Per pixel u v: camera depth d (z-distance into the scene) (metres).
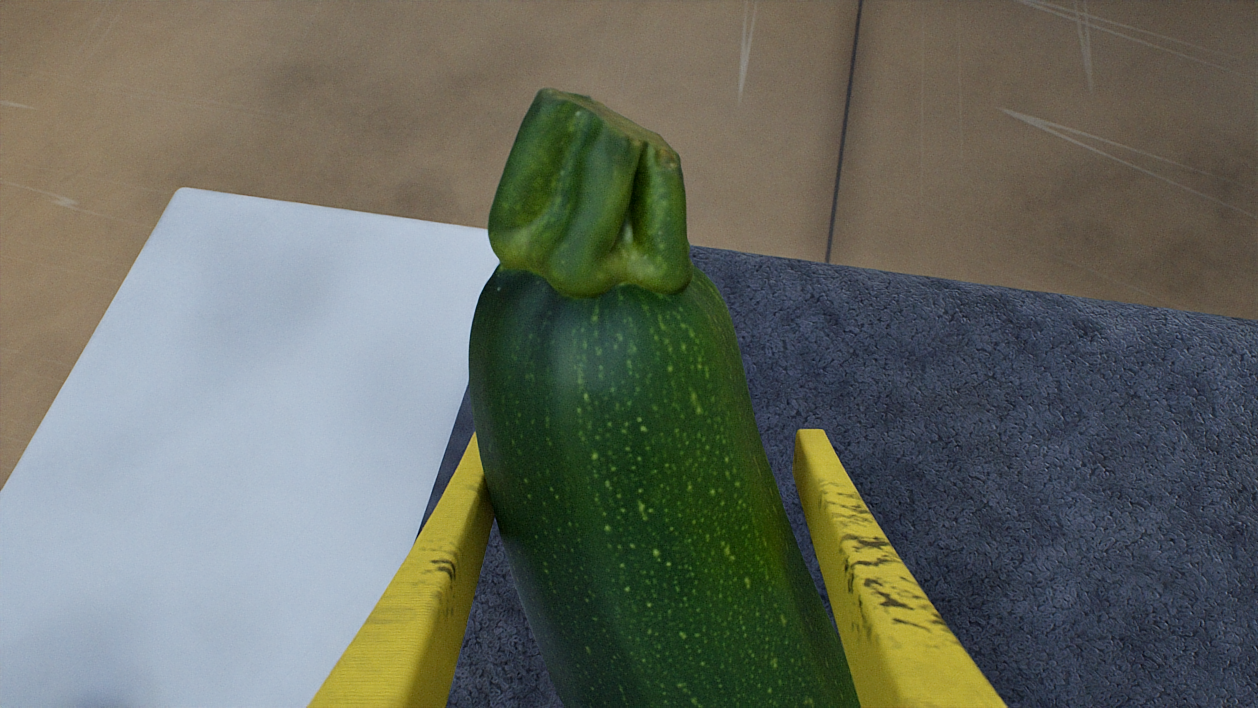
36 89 1.408
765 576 0.088
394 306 0.255
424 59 1.362
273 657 0.209
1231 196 1.102
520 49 1.353
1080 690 0.185
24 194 1.297
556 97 0.075
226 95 1.362
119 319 0.262
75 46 1.452
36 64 1.438
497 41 1.367
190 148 1.313
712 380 0.081
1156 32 1.248
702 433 0.081
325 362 0.248
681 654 0.086
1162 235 1.083
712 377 0.081
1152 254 1.072
